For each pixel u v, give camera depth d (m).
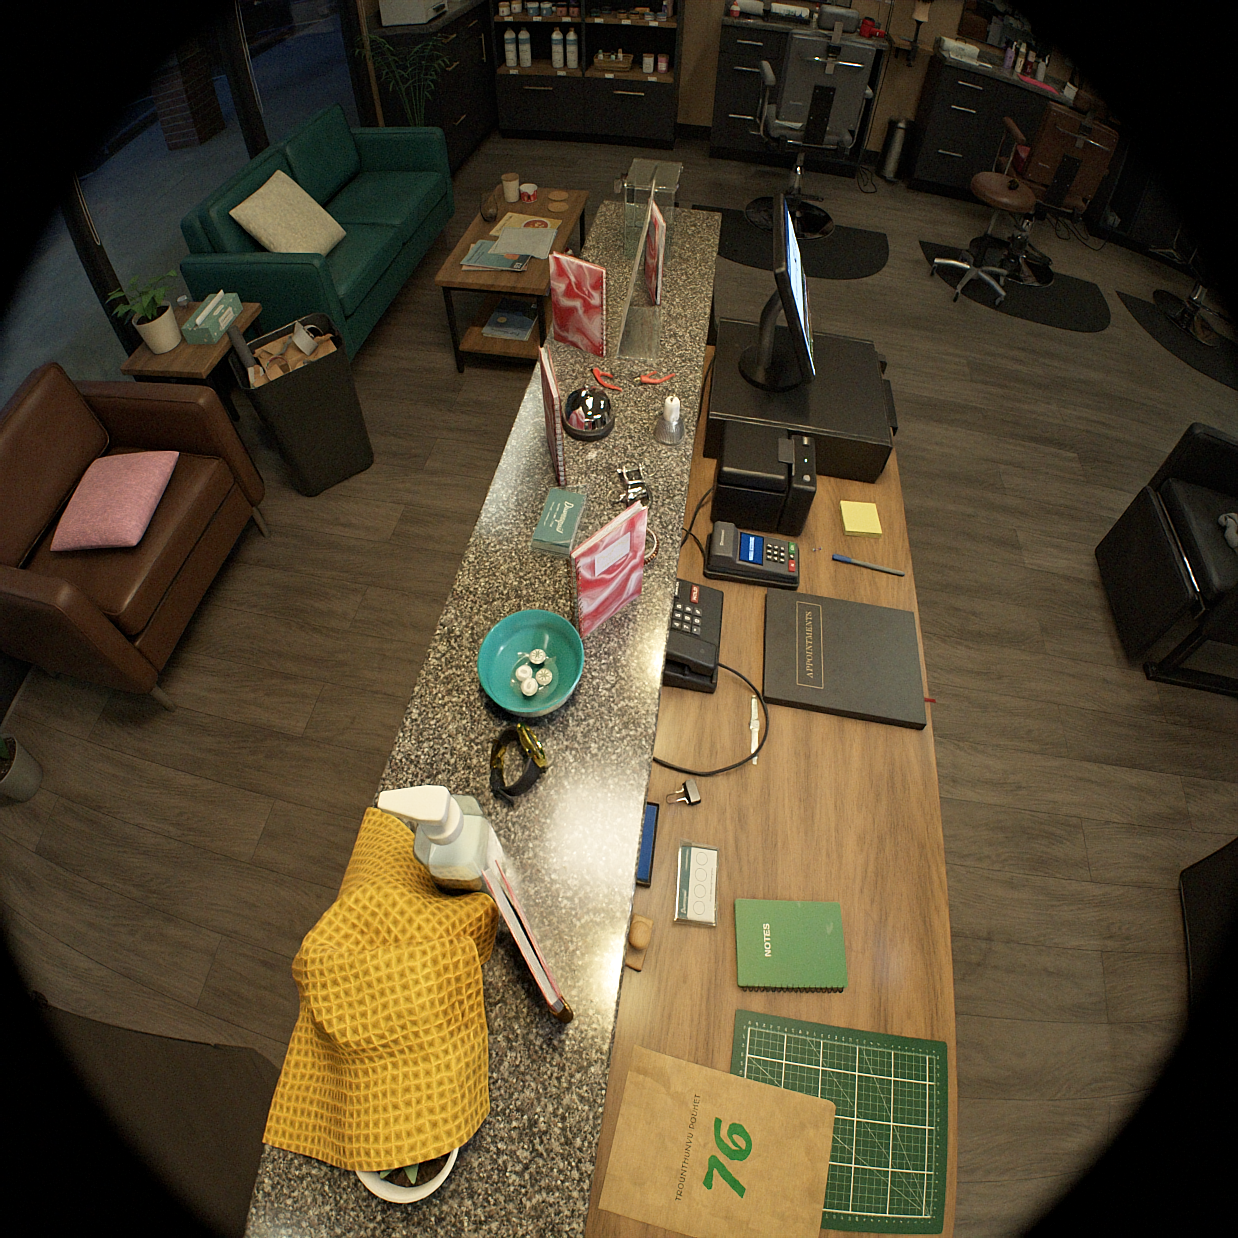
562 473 0.835
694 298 1.121
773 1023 0.757
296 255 2.135
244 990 1.406
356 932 0.463
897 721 0.974
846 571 1.156
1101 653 1.973
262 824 1.633
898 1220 0.631
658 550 0.782
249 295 2.242
